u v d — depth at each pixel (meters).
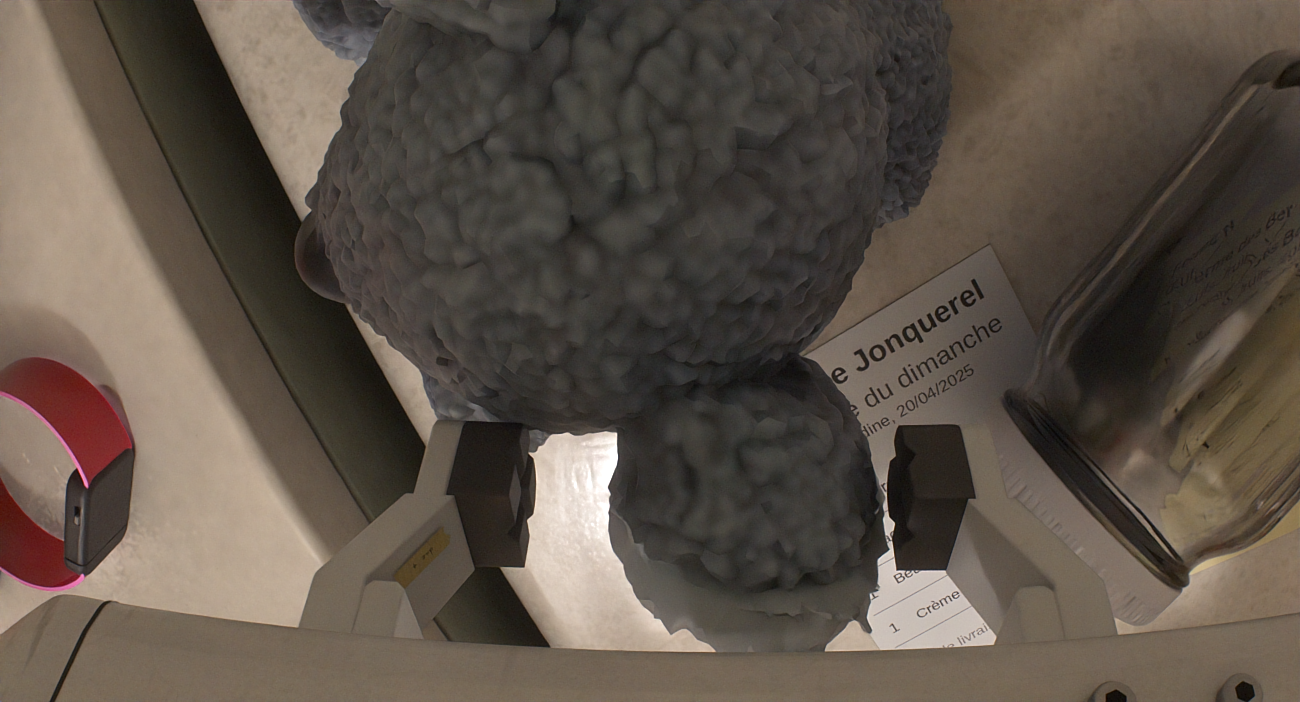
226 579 0.297
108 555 0.296
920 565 0.148
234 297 0.301
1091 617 0.118
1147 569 0.243
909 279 0.313
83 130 0.248
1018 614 0.120
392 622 0.122
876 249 0.310
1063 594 0.121
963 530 0.140
